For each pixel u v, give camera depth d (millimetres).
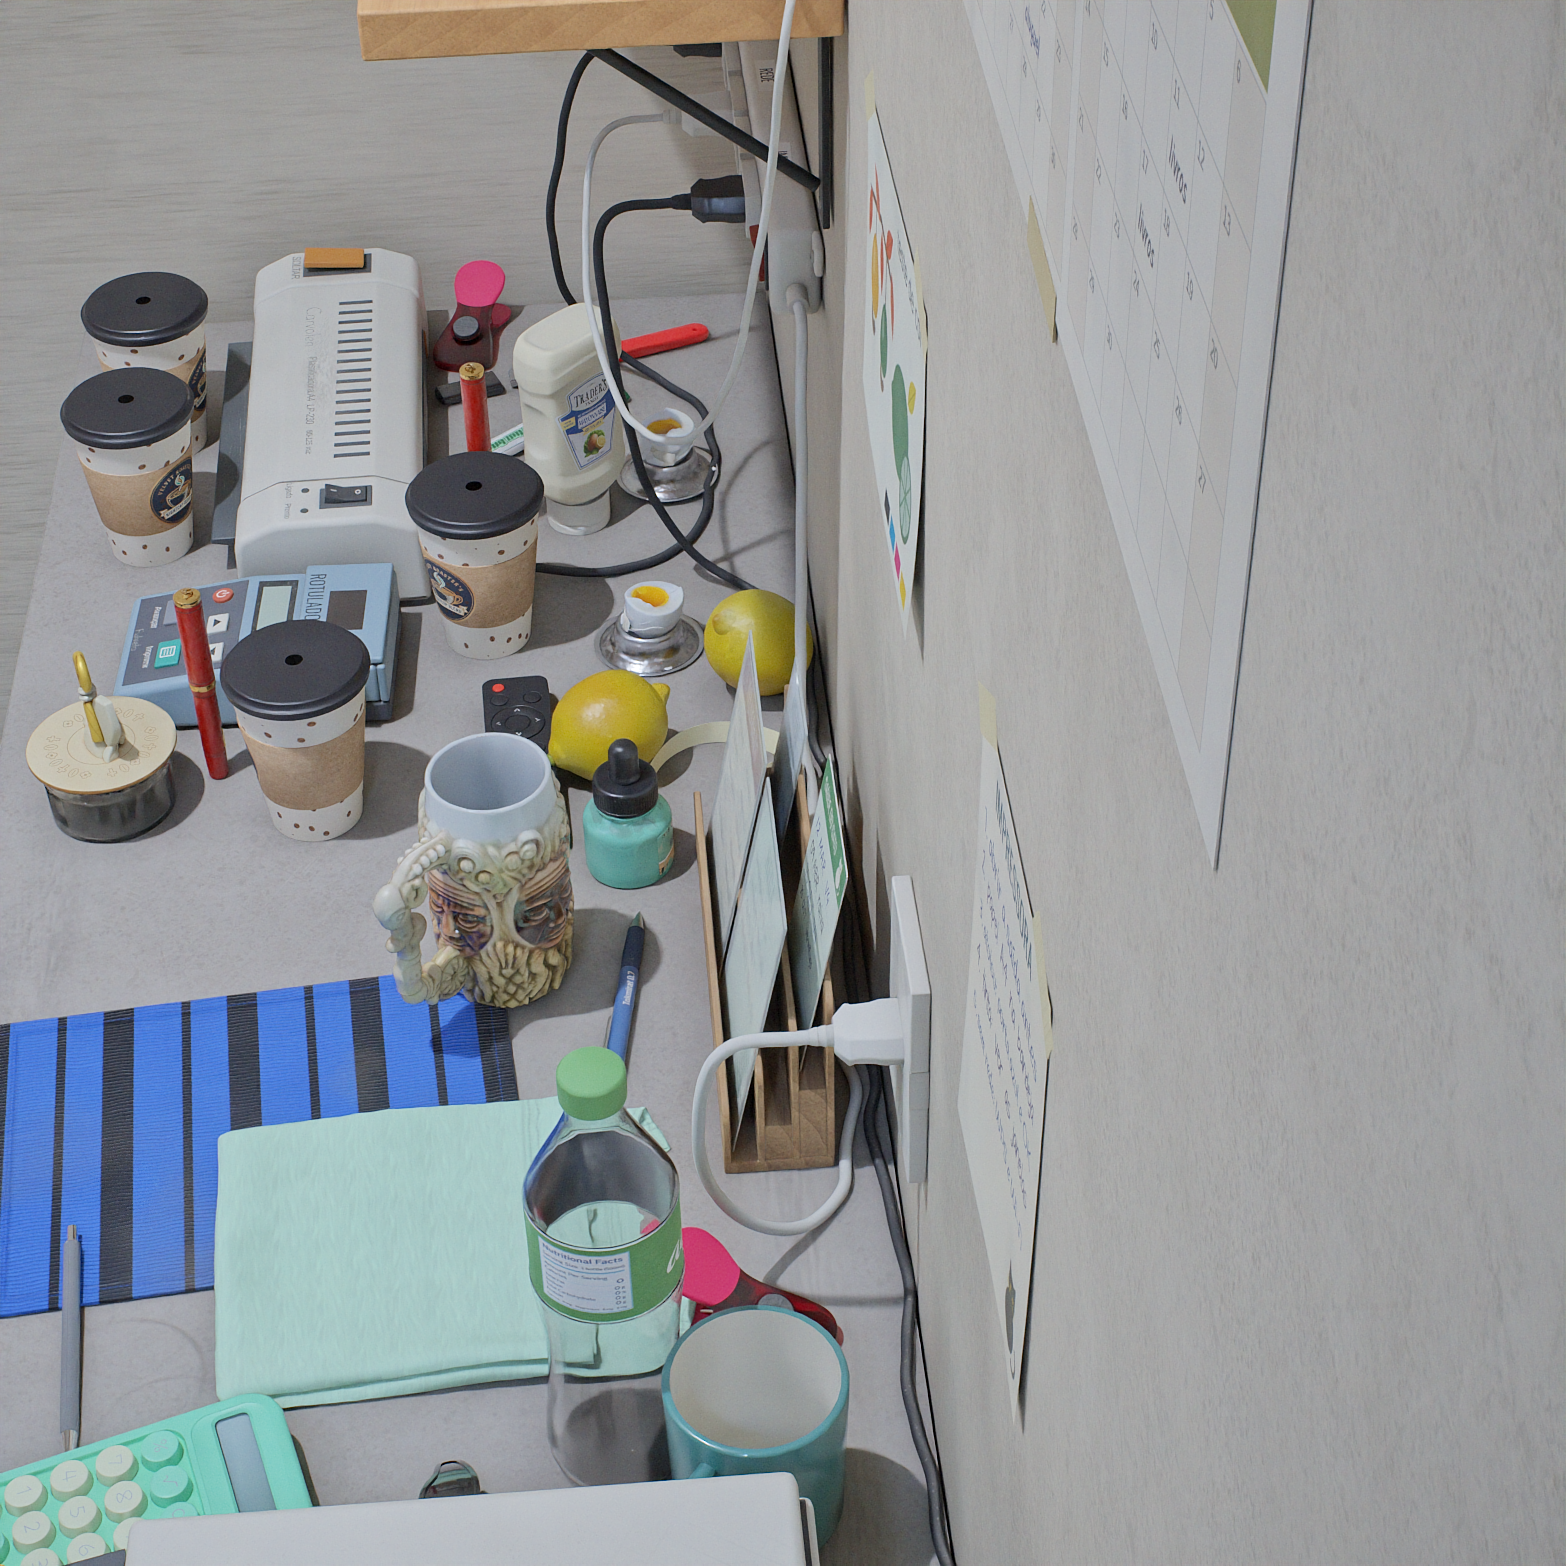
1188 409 598
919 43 1049
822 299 1594
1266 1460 591
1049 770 838
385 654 1718
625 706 1654
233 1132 1456
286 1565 1058
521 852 1466
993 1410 1091
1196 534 598
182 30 1971
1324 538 493
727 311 2095
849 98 1348
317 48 1988
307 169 2046
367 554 1795
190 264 2086
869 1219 1430
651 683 1762
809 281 1578
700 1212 1435
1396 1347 479
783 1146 1446
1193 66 571
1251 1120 585
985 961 1013
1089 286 710
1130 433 667
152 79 1992
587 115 2036
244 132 2023
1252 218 528
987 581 952
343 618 1735
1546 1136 391
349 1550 1063
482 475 1740
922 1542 1285
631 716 1654
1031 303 815
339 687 1584
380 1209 1422
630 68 1426
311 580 1766
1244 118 529
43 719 1746
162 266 2086
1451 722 424
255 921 1604
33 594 1844
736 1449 1214
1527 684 387
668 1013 1543
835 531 1606
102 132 2015
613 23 1317
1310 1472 550
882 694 1374
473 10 1308
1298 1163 544
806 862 1457
